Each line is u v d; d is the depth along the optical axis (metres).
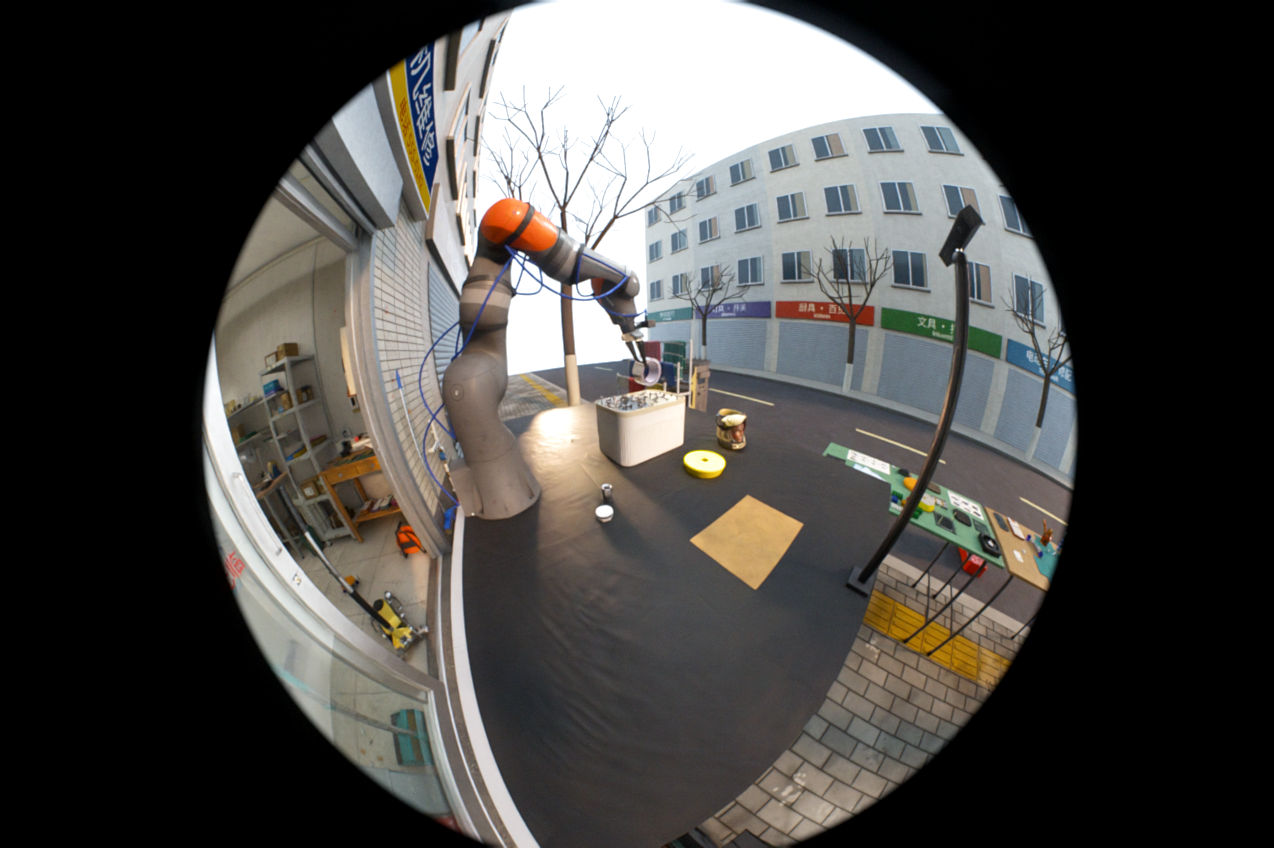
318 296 0.578
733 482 0.708
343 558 0.809
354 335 0.609
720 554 0.451
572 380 4.086
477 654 0.220
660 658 0.257
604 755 0.112
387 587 0.819
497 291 0.419
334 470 0.837
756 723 0.134
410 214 0.805
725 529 0.521
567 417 1.377
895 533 0.237
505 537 0.492
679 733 0.142
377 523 1.324
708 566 0.426
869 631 0.607
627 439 0.782
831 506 0.537
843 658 0.177
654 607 0.347
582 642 0.280
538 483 0.695
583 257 0.518
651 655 0.262
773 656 0.227
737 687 0.195
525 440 1.062
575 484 0.724
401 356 1.091
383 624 0.439
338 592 0.541
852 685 0.395
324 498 0.805
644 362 0.796
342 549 0.876
